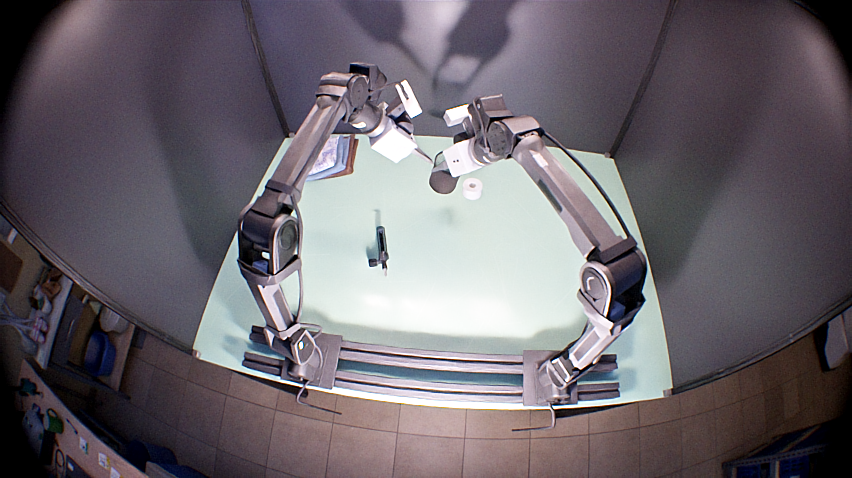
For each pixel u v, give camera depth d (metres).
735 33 0.409
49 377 0.834
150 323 0.581
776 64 0.310
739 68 0.436
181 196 0.693
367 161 1.155
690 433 1.253
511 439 1.367
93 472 0.488
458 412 1.454
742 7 0.348
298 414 1.422
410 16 0.832
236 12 0.734
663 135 0.822
